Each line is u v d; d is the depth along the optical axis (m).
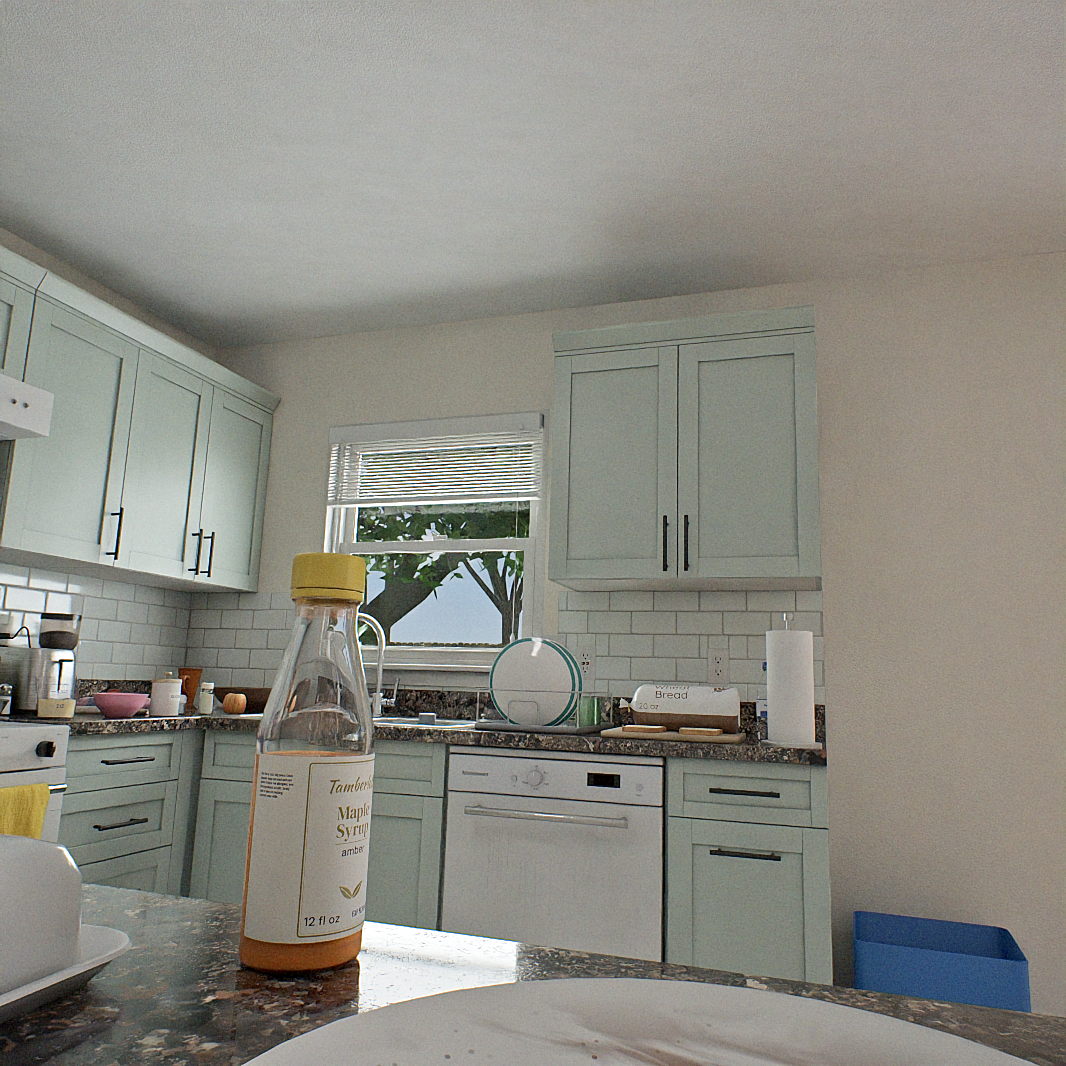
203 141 2.252
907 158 2.226
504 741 2.311
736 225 2.574
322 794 0.395
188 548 3.027
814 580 2.480
